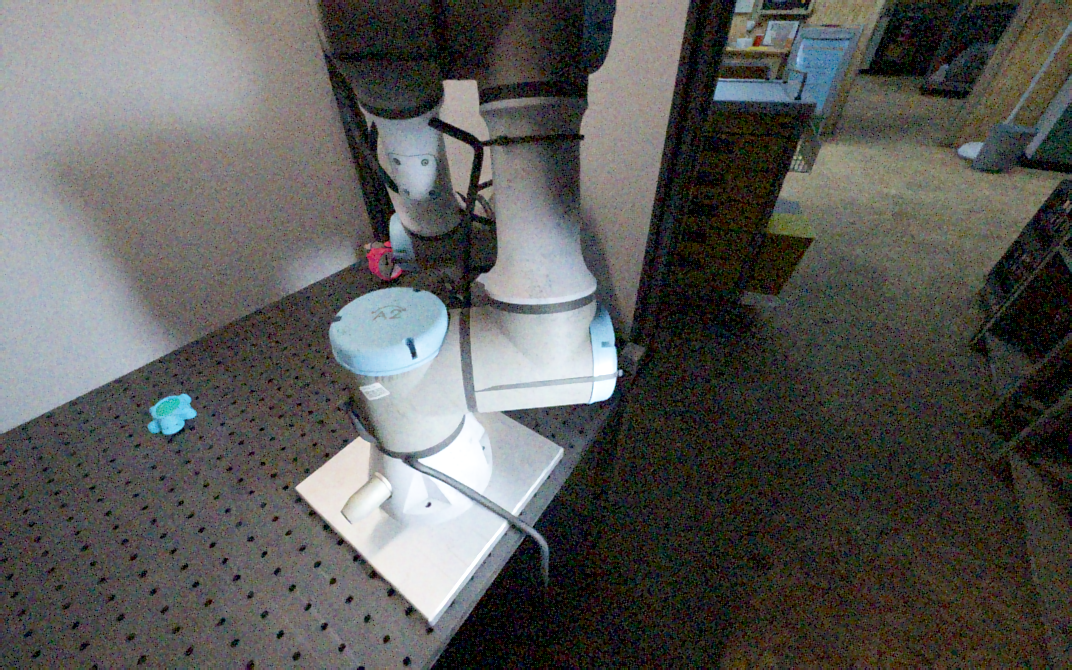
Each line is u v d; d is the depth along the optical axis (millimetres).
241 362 605
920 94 5990
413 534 388
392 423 325
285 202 681
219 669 325
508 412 521
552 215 280
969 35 6635
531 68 240
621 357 568
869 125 4665
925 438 1396
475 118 574
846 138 4271
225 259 640
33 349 506
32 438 504
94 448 491
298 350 623
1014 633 970
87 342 544
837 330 1851
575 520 967
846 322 1894
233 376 583
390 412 317
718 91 1503
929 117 4901
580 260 309
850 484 1271
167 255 580
